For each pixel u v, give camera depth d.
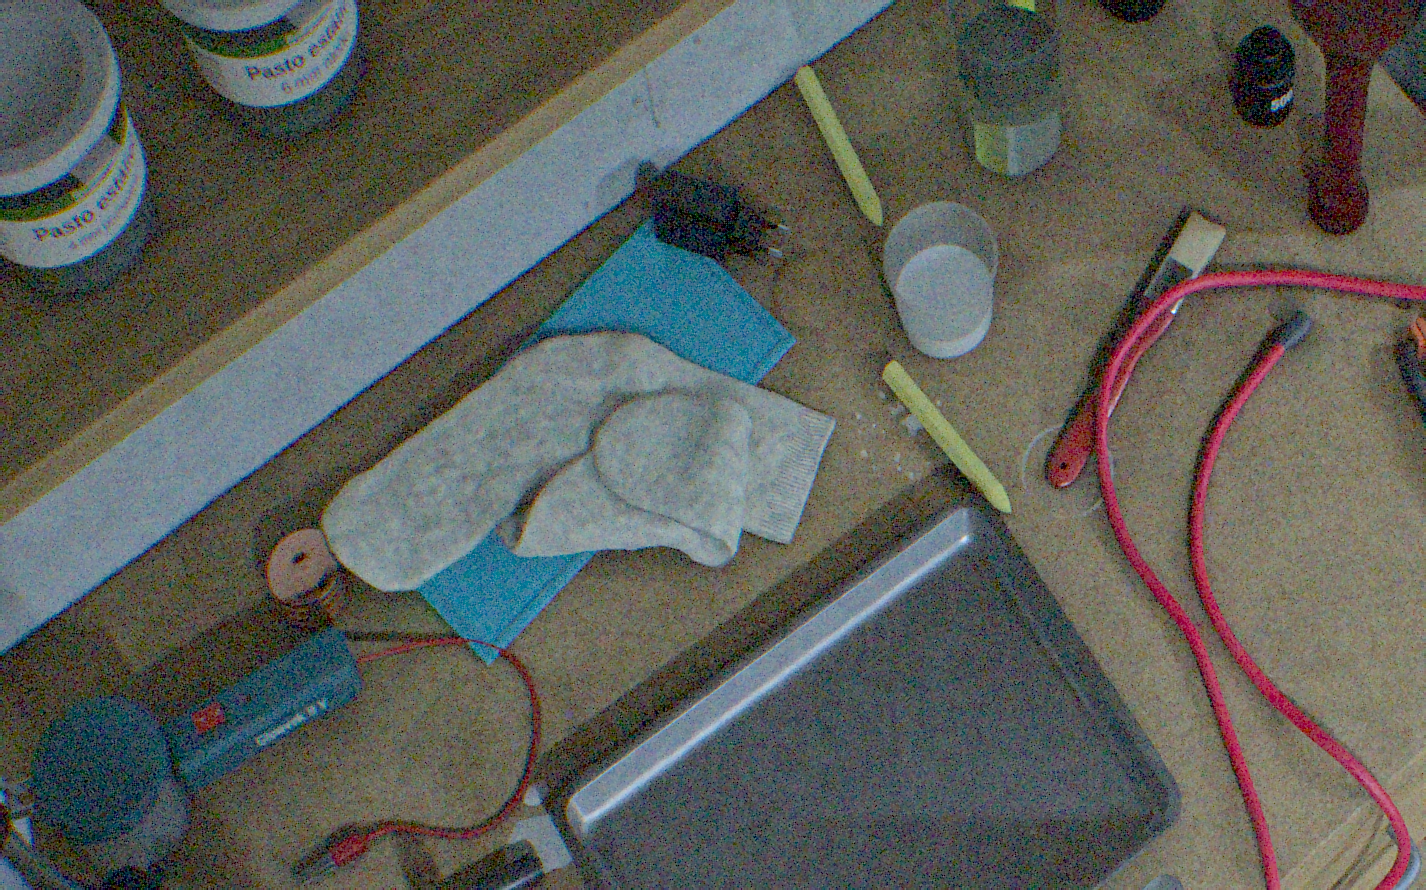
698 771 1.541
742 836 1.526
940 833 1.531
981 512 1.592
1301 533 1.623
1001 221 1.710
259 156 1.264
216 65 1.225
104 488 1.540
